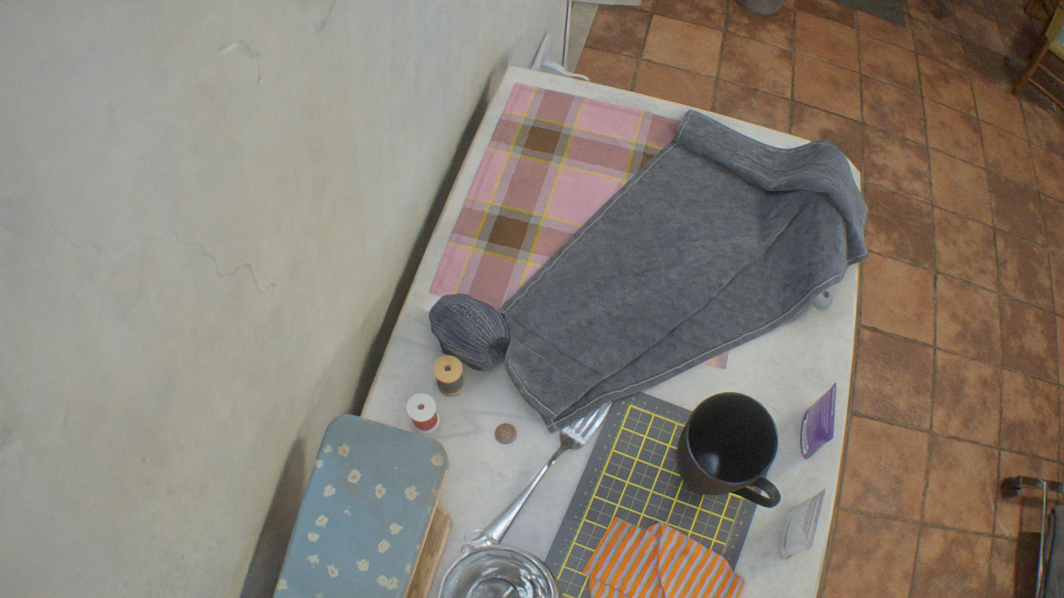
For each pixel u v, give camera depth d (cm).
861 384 172.3
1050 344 178.2
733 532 68.0
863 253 81.1
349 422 60.7
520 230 83.7
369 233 69.1
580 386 72.8
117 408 34.8
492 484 70.4
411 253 84.7
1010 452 163.0
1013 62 238.7
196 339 42.4
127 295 33.9
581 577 65.9
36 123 23.6
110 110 28.4
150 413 38.4
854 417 168.2
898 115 216.9
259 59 40.6
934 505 157.0
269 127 44.7
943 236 194.6
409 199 78.6
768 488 60.4
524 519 68.8
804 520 63.3
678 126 89.3
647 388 74.9
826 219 79.9
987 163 209.9
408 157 74.4
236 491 52.5
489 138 90.1
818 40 231.8
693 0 237.8
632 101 93.7
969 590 145.8
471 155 88.8
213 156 39.1
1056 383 172.6
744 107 213.9
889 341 178.0
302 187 52.3
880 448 164.3
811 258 79.1
